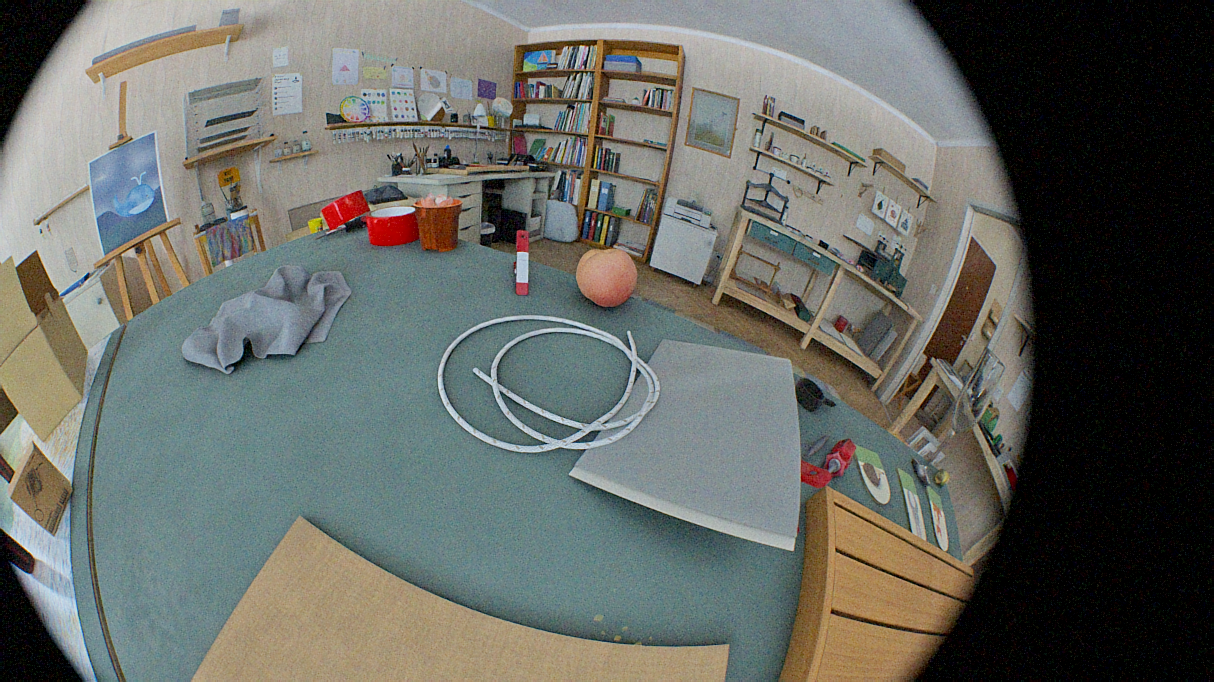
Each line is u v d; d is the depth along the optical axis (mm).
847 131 924
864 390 1291
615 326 347
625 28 1726
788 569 106
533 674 85
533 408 234
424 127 2125
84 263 482
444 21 1584
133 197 519
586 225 2978
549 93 2412
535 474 191
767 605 91
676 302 2131
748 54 1193
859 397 1230
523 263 405
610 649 93
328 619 96
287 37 886
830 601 57
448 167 2007
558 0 1482
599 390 259
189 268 1160
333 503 158
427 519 160
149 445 144
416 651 92
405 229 534
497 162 2699
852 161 1004
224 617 74
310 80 1209
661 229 2359
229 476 153
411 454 197
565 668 87
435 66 1834
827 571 75
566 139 2609
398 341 301
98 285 503
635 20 1556
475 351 295
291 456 180
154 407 178
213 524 119
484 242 2409
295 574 112
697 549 138
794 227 1775
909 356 857
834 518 104
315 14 895
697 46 1455
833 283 1363
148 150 495
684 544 143
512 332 324
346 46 1221
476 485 182
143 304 936
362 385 247
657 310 390
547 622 112
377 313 343
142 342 256
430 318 339
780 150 1491
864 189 1026
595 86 2109
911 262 858
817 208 1523
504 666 89
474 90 2277
